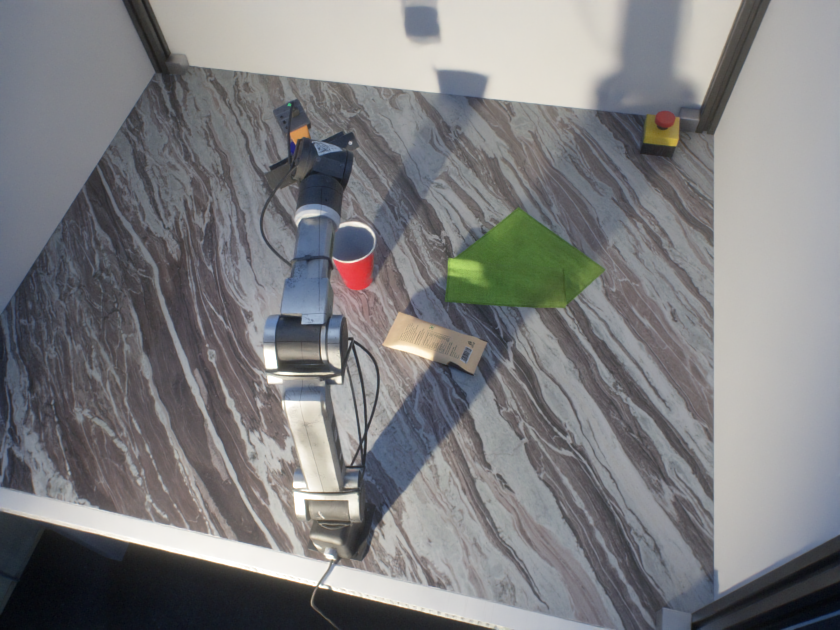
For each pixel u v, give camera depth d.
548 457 1.122
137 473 1.149
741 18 1.253
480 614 1.004
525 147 1.499
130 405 1.218
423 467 1.125
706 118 1.453
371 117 1.579
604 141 1.495
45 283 1.375
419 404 1.186
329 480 0.911
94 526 1.108
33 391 1.244
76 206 1.483
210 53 1.667
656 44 1.379
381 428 1.166
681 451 1.114
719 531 1.018
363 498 0.981
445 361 1.207
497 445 1.138
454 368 1.219
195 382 1.235
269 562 1.061
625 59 1.423
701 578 1.010
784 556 0.780
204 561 1.827
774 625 0.745
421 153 1.508
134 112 1.635
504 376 1.205
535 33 1.419
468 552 1.049
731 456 1.019
